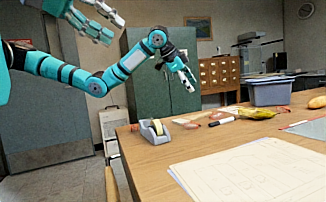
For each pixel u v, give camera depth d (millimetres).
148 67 2065
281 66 3366
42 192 1685
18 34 1974
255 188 317
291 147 451
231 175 362
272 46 3539
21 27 1977
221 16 3071
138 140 623
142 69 2043
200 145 527
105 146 2254
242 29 3249
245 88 3312
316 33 3088
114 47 2509
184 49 2201
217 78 2618
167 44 592
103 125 2222
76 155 2289
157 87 2125
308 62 3270
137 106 2061
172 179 374
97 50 2436
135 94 2040
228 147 494
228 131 616
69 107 2213
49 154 2182
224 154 453
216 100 3188
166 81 2158
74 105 2231
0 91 591
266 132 571
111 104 2563
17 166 2078
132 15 2555
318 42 3080
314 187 304
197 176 371
